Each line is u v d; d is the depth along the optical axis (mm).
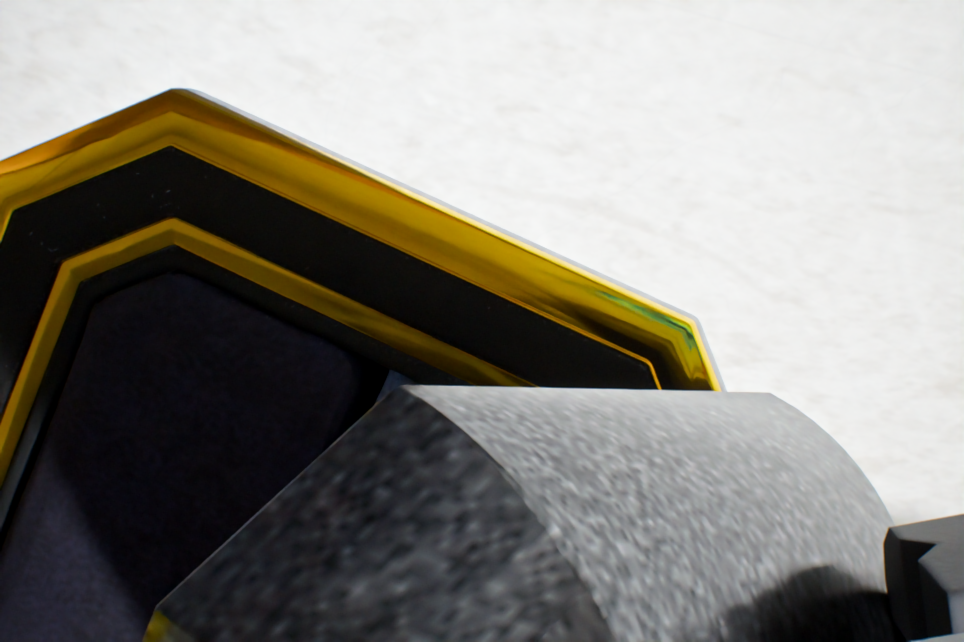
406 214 164
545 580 109
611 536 114
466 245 163
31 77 278
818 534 132
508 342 163
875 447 331
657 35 255
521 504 110
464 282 163
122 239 169
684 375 160
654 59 259
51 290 171
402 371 165
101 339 168
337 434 167
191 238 168
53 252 170
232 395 166
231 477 167
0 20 268
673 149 273
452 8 255
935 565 123
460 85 268
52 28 268
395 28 260
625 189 282
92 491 170
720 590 120
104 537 170
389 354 165
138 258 169
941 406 318
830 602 129
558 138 274
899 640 135
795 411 146
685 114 267
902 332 303
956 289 292
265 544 108
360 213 165
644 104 266
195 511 168
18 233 171
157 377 167
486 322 163
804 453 139
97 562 170
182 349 167
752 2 248
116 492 169
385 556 108
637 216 287
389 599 107
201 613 106
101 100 280
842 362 311
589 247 295
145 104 168
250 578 107
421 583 107
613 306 161
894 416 322
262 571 107
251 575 107
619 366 161
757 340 309
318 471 111
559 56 260
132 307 168
